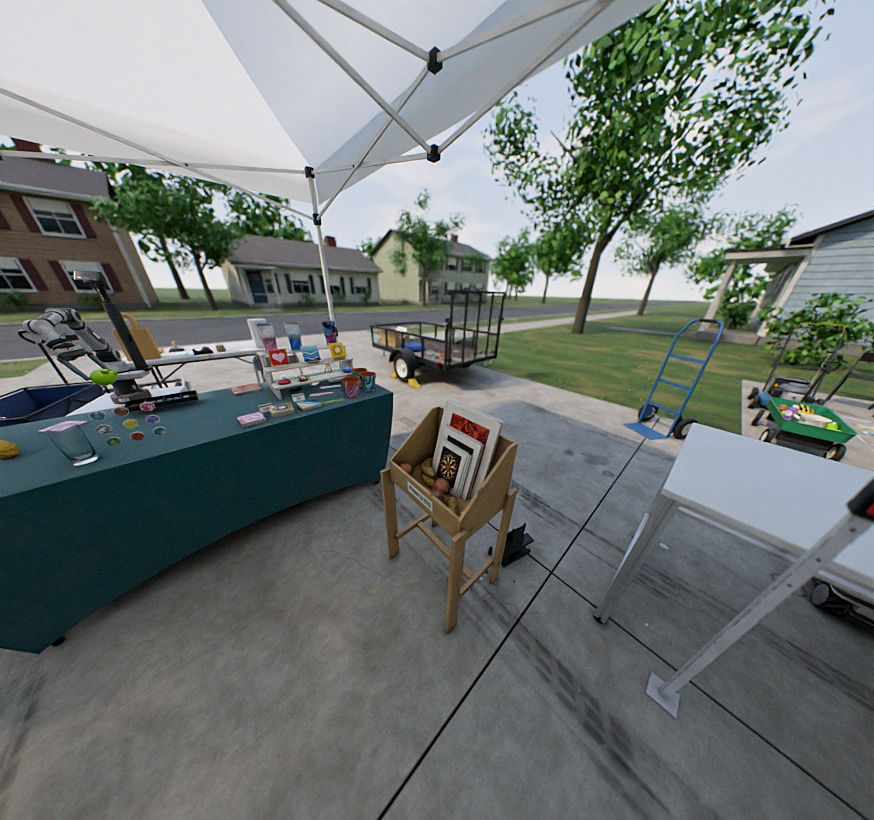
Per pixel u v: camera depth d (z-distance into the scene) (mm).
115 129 1281
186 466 1079
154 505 1058
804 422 2377
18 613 916
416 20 822
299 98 1247
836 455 2237
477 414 1006
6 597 880
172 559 1191
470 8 771
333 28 899
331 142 1506
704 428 1182
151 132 1352
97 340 1398
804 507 744
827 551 554
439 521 939
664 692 929
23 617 929
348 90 1129
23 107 1119
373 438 1718
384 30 780
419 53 861
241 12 970
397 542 1392
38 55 1003
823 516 715
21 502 821
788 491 805
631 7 576
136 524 1043
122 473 955
